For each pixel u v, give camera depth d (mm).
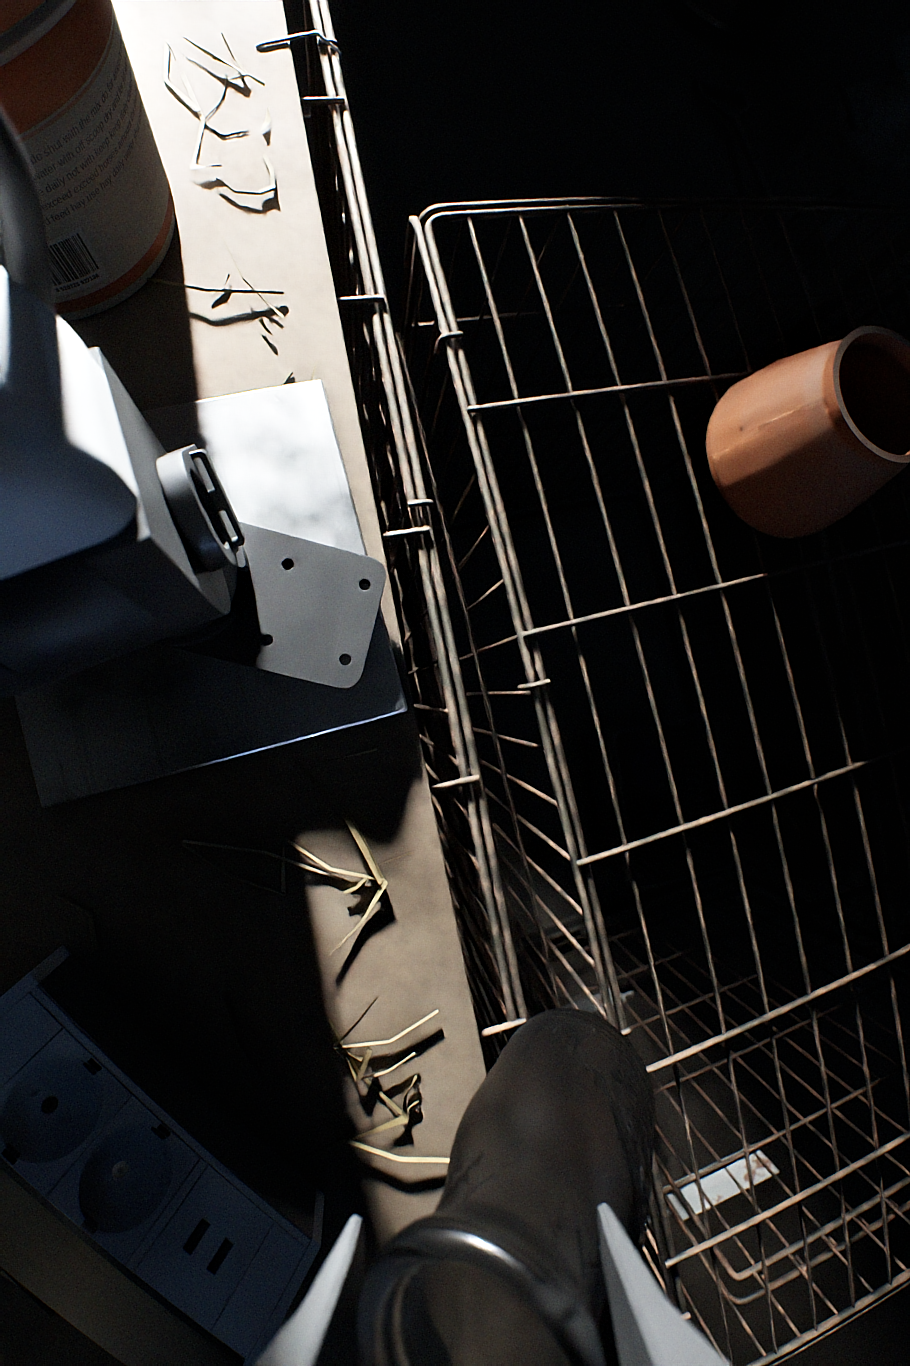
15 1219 178
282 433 268
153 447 145
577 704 1111
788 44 1369
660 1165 525
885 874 818
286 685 261
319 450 271
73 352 104
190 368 270
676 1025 1123
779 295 520
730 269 1266
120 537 107
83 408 99
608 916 1069
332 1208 256
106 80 184
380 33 1151
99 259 236
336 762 271
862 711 825
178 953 253
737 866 344
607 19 1263
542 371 1158
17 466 83
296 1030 260
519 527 1113
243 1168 230
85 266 234
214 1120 239
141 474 120
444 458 1111
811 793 977
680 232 1249
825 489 306
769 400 309
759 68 1339
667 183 1253
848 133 1028
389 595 281
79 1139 204
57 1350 228
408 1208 263
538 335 1165
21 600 117
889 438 325
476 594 1089
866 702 1254
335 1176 258
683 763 1086
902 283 404
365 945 268
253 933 259
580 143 1219
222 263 276
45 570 117
